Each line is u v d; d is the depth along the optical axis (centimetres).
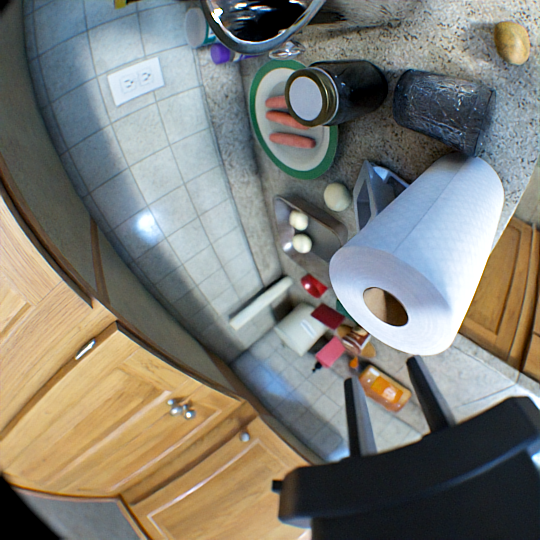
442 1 15.7
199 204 59.0
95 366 20.9
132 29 23.9
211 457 52.1
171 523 29.2
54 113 20.9
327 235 61.5
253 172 66.4
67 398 16.9
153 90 35.4
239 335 101.4
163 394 35.0
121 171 38.7
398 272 15.4
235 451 54.7
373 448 8.8
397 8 16.8
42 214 14.7
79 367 18.7
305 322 94.2
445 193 19.6
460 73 20.9
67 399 16.9
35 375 13.2
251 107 49.4
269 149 54.7
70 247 20.0
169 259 58.6
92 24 16.8
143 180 43.9
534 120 17.5
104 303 22.8
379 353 81.3
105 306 22.5
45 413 12.8
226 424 62.8
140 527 23.0
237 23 17.5
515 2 10.1
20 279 10.6
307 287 80.6
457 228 16.8
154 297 59.0
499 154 23.4
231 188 63.4
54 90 18.5
